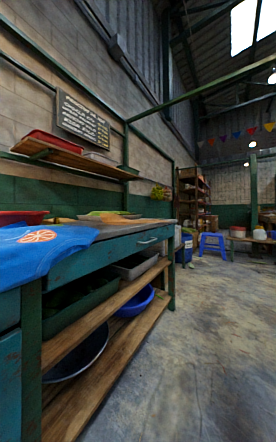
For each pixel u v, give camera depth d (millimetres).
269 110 4834
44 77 934
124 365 583
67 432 405
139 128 1895
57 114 934
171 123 2893
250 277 1554
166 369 662
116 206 1497
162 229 846
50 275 325
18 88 819
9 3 791
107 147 1306
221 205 5475
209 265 1893
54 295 542
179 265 1897
